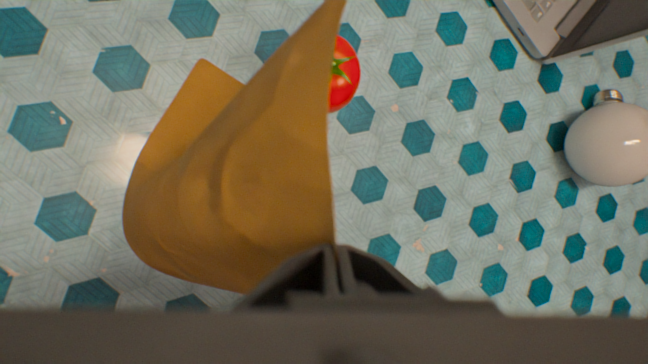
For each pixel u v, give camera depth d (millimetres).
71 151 271
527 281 415
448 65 374
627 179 373
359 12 341
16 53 259
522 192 409
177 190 180
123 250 284
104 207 279
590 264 446
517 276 410
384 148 353
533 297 419
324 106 112
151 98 288
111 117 279
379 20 348
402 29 356
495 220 398
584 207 440
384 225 356
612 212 456
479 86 387
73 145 272
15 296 263
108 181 280
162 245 208
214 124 170
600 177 380
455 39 376
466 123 383
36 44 263
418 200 367
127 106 282
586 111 395
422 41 363
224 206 148
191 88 296
